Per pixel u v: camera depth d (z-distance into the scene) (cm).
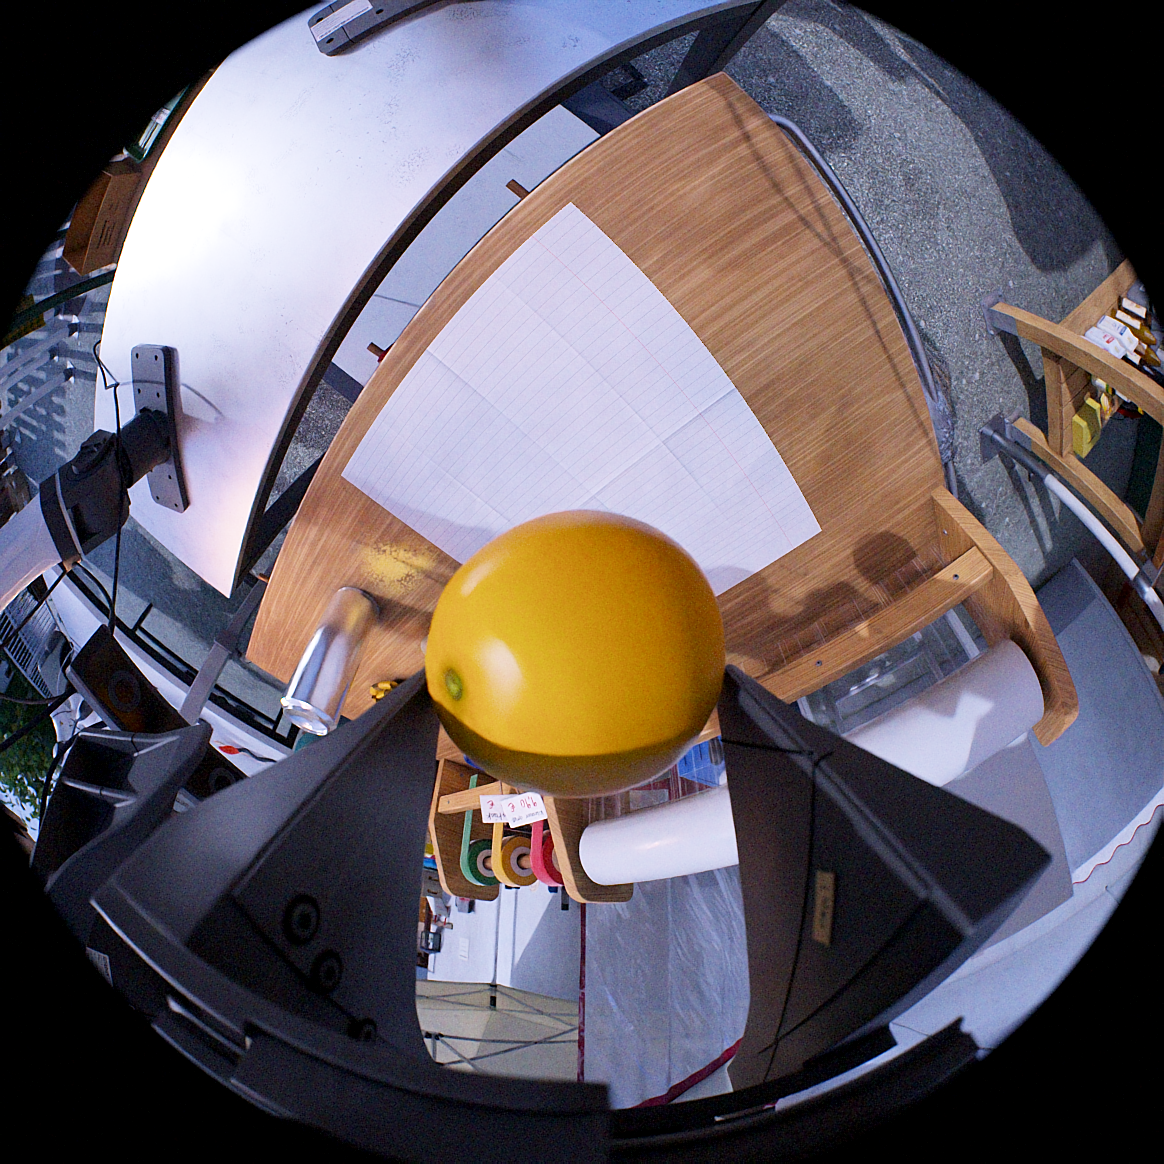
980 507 116.9
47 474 83.5
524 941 284.0
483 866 52.2
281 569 35.8
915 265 64.2
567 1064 131.3
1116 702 71.4
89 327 48.7
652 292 20.7
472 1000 221.2
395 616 40.3
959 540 26.9
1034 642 17.4
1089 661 101.0
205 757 12.0
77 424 74.7
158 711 10.3
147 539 127.6
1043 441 74.3
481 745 6.4
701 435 27.2
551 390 25.2
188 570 142.5
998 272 53.9
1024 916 23.8
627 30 7.6
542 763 6.0
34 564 9.4
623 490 30.4
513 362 23.8
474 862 51.3
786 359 23.0
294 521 31.8
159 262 13.0
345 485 29.6
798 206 15.6
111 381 18.5
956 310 69.3
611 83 42.7
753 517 31.8
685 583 7.2
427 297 56.9
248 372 22.9
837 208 15.0
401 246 20.9
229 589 39.8
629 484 30.0
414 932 5.6
